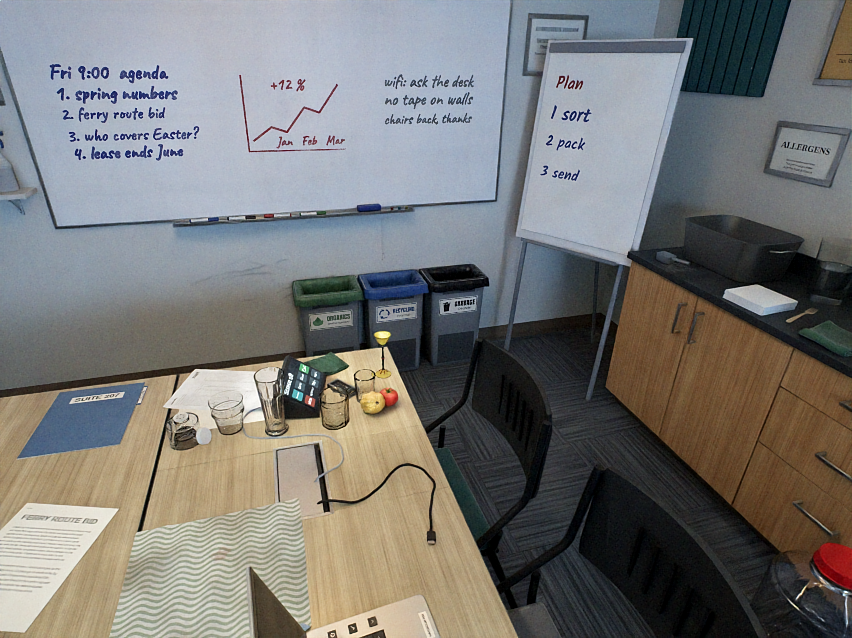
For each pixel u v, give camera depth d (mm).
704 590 912
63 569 1008
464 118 2672
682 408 2192
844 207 1944
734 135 2364
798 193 2107
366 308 2832
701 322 2036
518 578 1233
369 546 1065
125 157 2323
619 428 2573
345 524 1114
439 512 1147
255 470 1257
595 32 2678
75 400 1499
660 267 2201
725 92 2363
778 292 1974
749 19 2206
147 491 1192
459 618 929
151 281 2609
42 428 1385
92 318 2609
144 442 1344
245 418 1438
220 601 952
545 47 2633
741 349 1869
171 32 2168
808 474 1676
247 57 2284
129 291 2601
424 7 2392
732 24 2287
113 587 976
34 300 2495
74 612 931
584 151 2490
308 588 979
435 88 2566
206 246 2609
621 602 1744
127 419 1423
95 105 2207
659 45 2165
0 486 1201
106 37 2115
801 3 2008
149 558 1031
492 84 2635
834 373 1557
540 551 1922
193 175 2434
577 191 2557
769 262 2012
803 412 1668
